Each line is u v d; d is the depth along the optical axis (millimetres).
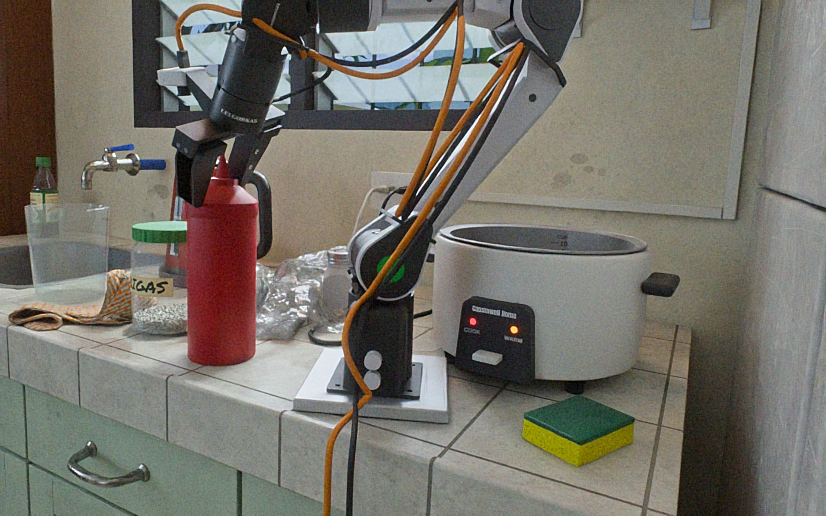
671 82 853
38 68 1561
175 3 1421
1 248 1295
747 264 769
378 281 512
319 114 1171
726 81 819
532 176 969
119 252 1329
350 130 1138
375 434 499
